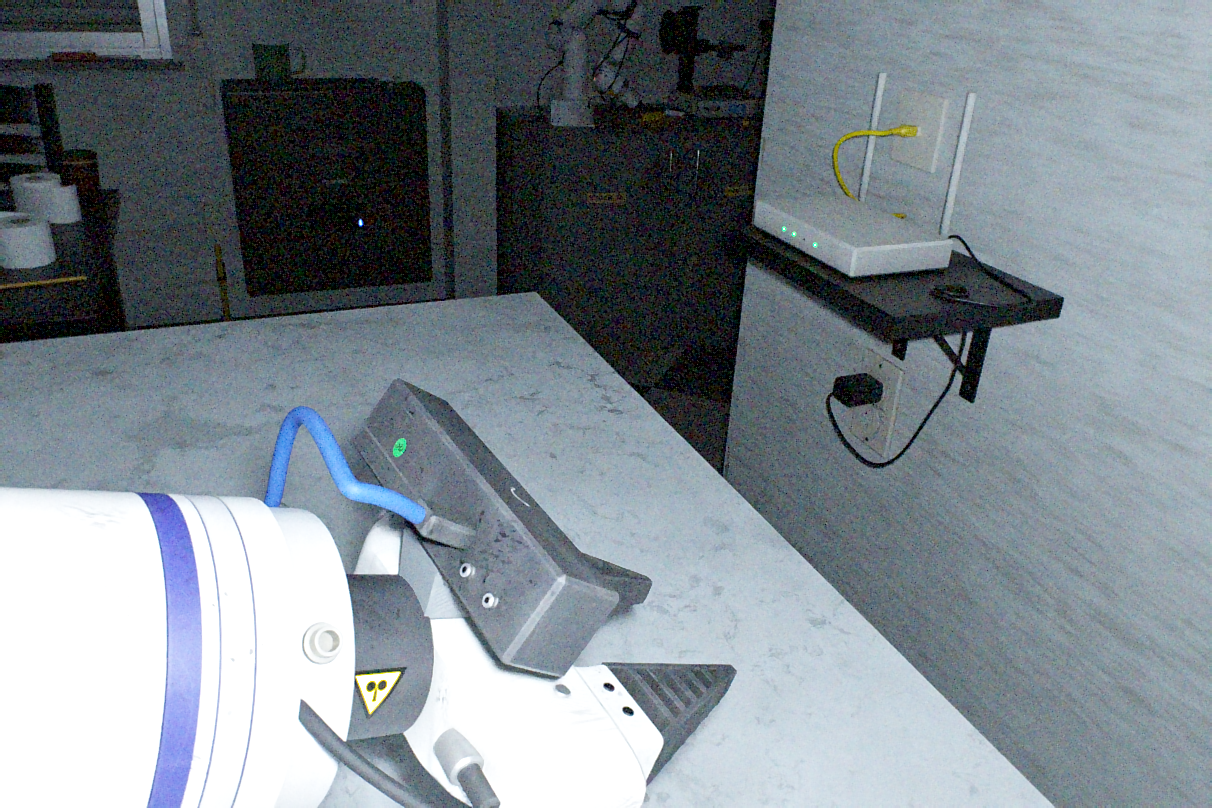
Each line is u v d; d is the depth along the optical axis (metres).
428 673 0.299
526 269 3.124
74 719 0.216
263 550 0.260
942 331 0.866
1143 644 0.877
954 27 0.995
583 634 0.269
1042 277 0.930
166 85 2.862
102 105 2.823
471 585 0.276
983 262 1.000
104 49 2.785
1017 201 0.947
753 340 1.463
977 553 1.065
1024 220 0.942
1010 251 0.964
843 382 1.159
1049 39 0.887
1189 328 0.795
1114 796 0.931
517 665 0.261
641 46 3.357
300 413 0.284
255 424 0.984
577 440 0.983
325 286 3.130
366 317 1.265
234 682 0.238
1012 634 1.031
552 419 1.023
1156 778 0.883
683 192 3.048
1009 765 0.614
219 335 1.190
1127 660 0.896
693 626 0.725
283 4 2.886
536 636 0.259
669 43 3.202
